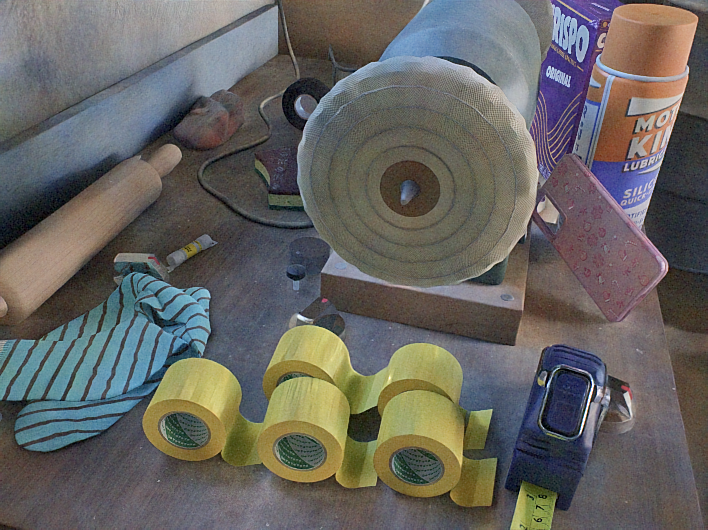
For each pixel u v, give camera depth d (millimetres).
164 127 958
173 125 982
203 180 832
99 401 515
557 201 692
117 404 513
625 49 605
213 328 601
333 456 448
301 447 474
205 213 777
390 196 427
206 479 463
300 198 786
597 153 658
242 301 638
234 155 917
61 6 743
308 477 461
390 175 419
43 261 594
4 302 565
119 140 856
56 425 487
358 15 1290
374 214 436
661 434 523
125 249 703
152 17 919
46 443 477
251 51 1206
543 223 721
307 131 422
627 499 469
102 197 685
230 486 459
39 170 722
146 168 754
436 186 415
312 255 665
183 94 994
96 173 821
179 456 474
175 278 663
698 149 2289
